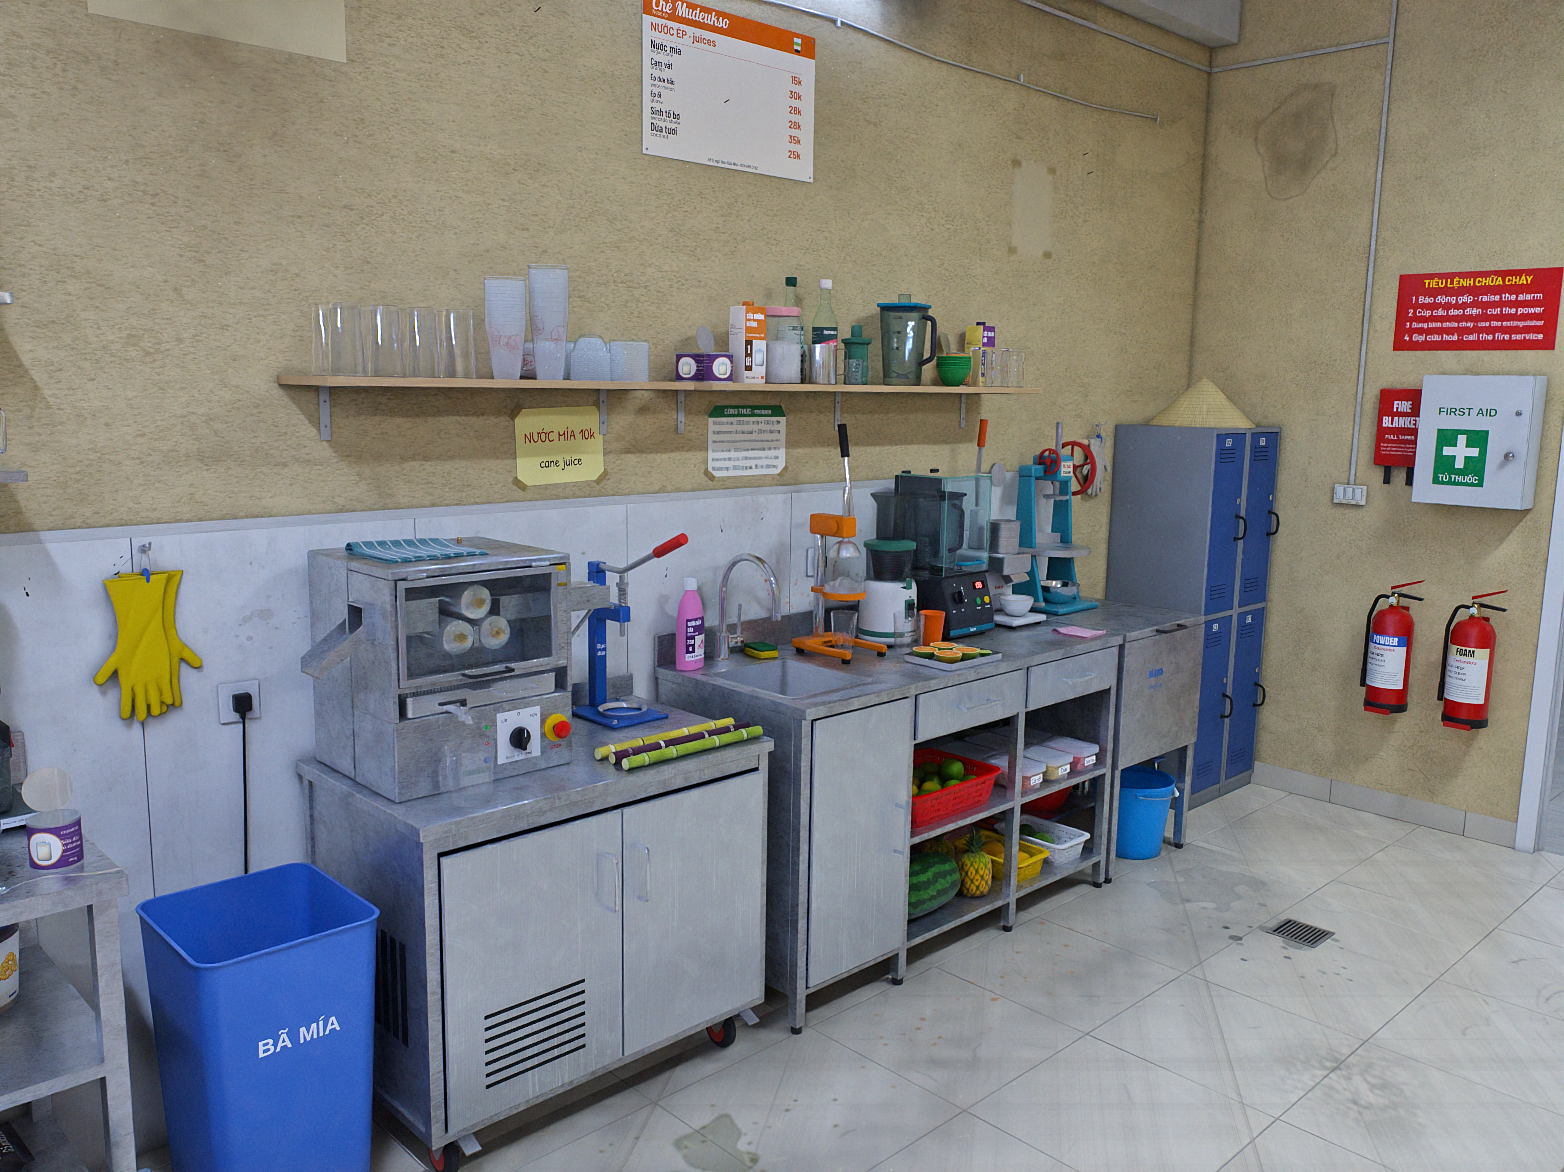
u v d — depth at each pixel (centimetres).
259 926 259.8
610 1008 272.4
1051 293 454.1
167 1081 241.8
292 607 272.3
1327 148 480.3
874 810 325.6
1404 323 466.2
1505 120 436.0
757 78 345.1
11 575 234.2
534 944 256.1
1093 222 466.9
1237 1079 301.1
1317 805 501.5
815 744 306.7
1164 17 467.6
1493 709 457.4
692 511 347.6
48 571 238.4
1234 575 491.1
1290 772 515.5
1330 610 496.9
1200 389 491.0
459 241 289.9
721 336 348.4
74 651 243.3
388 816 244.4
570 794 258.5
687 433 344.4
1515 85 432.8
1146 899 406.2
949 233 410.5
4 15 223.3
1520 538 445.5
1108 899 405.7
